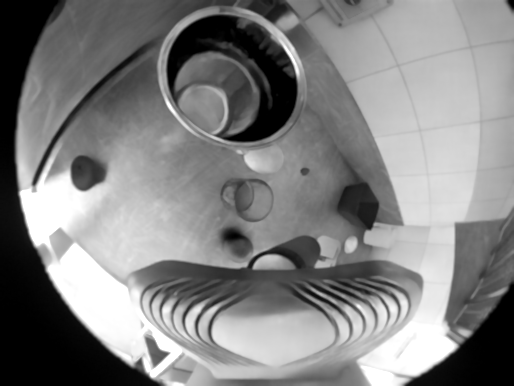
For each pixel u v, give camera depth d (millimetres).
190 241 304
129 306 552
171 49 153
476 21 121
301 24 367
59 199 122
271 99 297
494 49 121
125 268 197
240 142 193
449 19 170
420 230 675
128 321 464
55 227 168
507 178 222
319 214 544
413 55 286
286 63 266
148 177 272
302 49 422
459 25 161
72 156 162
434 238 581
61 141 141
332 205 588
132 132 258
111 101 228
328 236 565
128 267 202
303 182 513
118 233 210
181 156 320
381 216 803
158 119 294
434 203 537
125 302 546
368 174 636
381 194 676
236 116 369
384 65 349
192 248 303
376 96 422
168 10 226
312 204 528
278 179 460
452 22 169
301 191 505
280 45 252
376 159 558
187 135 331
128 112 253
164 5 202
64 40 55
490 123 223
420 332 251
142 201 257
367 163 598
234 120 369
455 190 427
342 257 613
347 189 616
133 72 257
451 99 284
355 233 680
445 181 440
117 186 228
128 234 224
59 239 161
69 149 157
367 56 359
